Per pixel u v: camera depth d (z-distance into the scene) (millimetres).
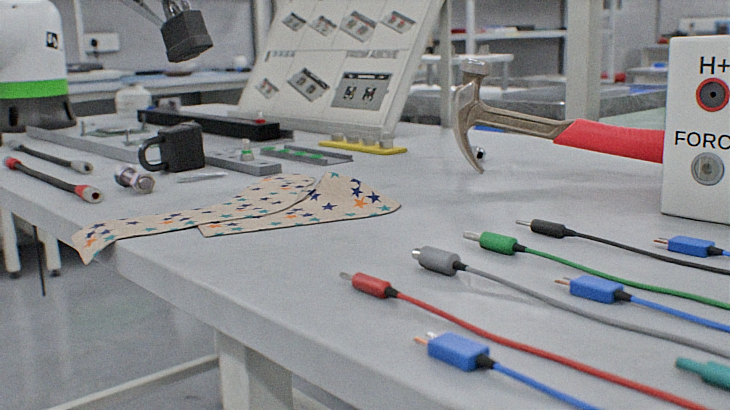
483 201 689
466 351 345
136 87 1559
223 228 611
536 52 6060
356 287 455
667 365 343
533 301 431
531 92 1621
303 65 1336
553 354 351
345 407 1909
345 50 1261
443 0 1140
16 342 2384
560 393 312
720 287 443
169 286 523
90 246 602
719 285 446
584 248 532
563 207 656
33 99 1357
